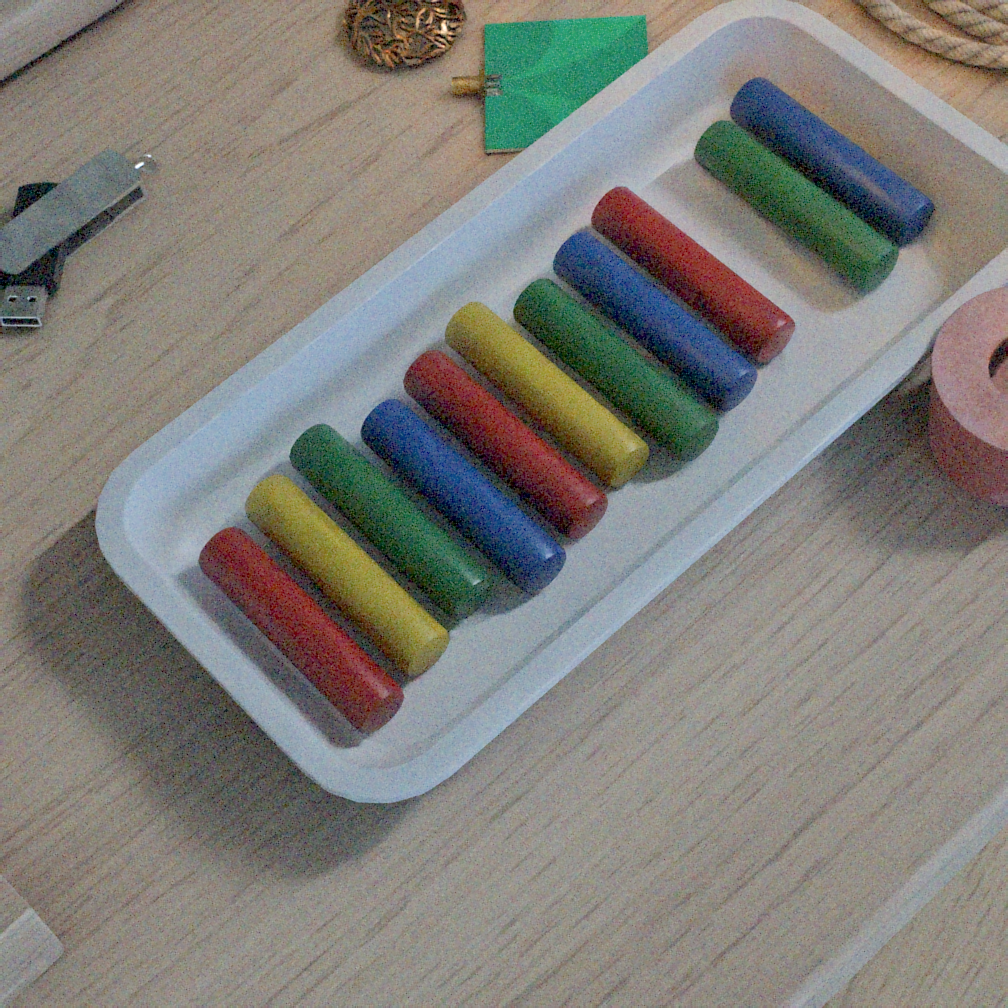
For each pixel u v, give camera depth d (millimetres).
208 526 573
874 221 599
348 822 530
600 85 644
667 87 615
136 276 623
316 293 615
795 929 507
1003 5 642
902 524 561
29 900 526
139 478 552
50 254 619
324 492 564
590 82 645
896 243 605
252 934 517
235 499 576
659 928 510
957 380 544
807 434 543
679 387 569
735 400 574
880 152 615
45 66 668
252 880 524
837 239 588
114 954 517
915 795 522
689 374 573
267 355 569
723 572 558
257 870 525
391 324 588
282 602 541
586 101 641
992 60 632
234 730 545
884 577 554
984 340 550
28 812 538
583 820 526
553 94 643
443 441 566
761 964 504
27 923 491
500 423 564
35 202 628
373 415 569
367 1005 506
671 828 523
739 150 605
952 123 591
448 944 512
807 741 532
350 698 528
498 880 519
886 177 596
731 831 521
